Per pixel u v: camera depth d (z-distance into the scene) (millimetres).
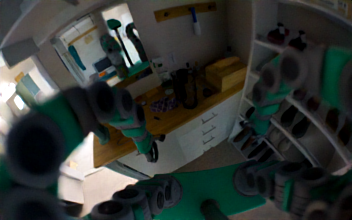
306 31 305
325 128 249
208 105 727
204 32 866
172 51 868
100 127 818
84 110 132
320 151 321
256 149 1072
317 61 72
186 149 1007
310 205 54
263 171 241
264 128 305
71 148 103
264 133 315
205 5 686
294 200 102
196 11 701
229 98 805
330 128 212
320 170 87
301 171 132
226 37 986
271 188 191
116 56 696
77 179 1273
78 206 1040
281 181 162
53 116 86
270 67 192
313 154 348
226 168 497
